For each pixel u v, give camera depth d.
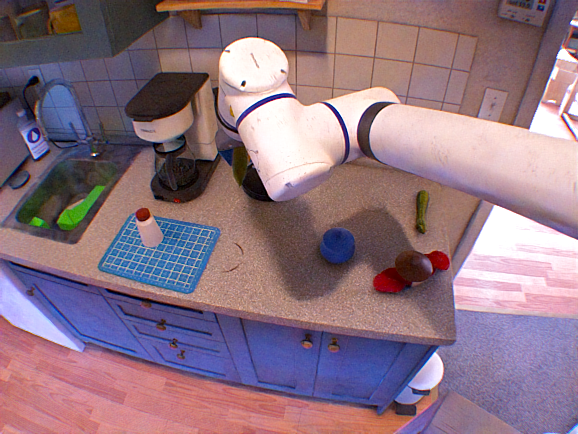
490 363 1.602
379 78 0.974
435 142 0.382
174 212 1.067
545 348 1.619
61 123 1.313
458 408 0.794
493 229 2.203
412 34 0.860
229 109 0.524
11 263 1.106
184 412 1.493
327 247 0.886
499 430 0.741
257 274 0.916
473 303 1.845
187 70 1.064
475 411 0.783
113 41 0.720
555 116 3.264
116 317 1.193
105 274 0.914
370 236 0.994
